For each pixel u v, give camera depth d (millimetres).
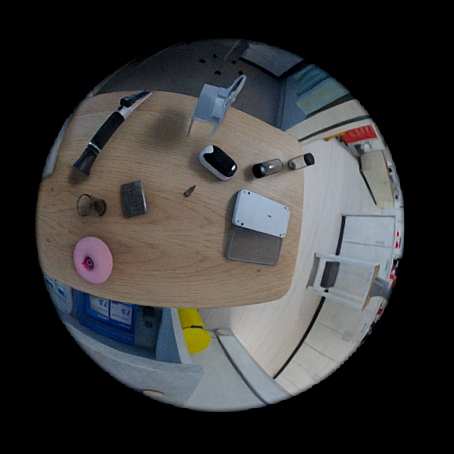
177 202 238
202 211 253
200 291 256
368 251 1255
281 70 1120
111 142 191
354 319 1063
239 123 270
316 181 1574
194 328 758
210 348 924
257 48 820
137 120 203
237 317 1263
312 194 1543
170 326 471
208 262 259
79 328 457
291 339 1605
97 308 582
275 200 303
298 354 1536
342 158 1905
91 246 159
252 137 281
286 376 1404
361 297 1036
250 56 1025
